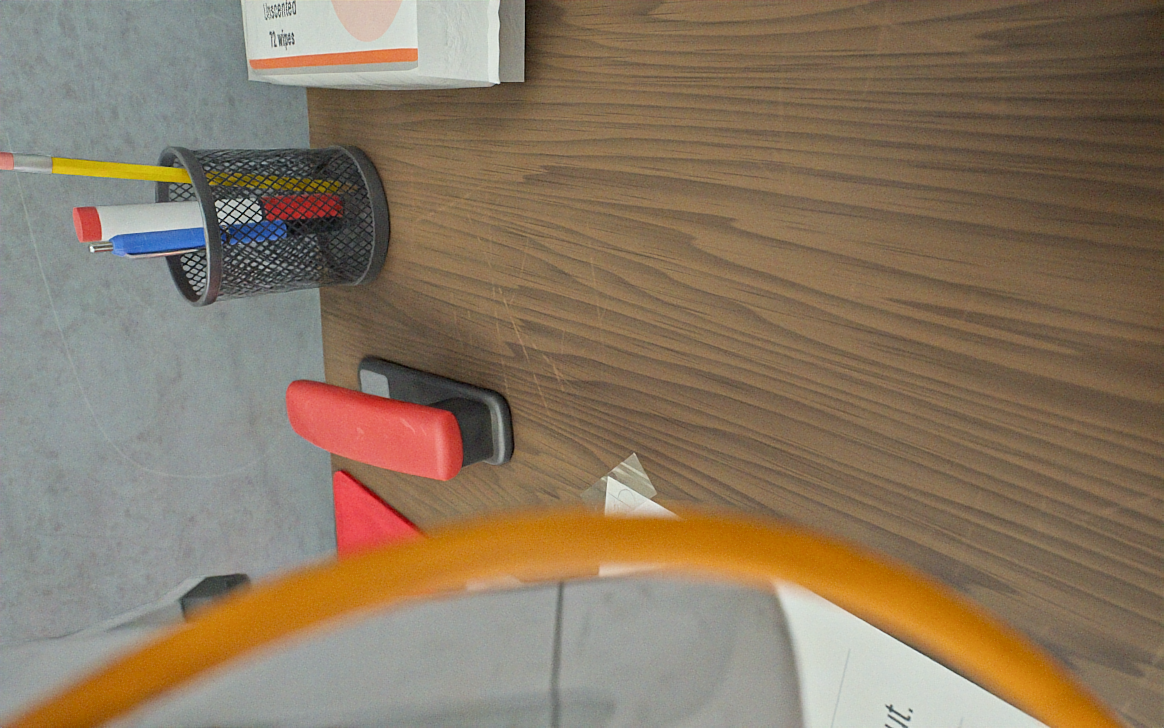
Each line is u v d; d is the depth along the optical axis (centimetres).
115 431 46.6
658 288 28.4
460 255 37.6
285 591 5.4
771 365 25.3
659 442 29.8
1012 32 18.3
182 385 48.7
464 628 12.8
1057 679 6.6
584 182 30.2
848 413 23.5
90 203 42.7
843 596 5.9
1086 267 18.1
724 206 25.5
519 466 37.2
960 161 19.7
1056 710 6.6
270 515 55.4
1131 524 18.4
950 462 21.4
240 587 19.3
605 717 10.3
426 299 40.7
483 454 36.7
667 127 26.6
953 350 20.8
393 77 30.5
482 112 34.2
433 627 13.0
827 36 21.7
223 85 45.8
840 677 25.5
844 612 24.9
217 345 49.6
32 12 38.9
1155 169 16.8
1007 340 19.7
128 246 33.6
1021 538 20.3
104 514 47.5
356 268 42.5
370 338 46.4
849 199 22.2
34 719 5.5
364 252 44.3
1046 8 17.7
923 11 19.7
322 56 32.7
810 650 26.2
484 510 40.4
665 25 25.9
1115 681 19.3
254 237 37.3
